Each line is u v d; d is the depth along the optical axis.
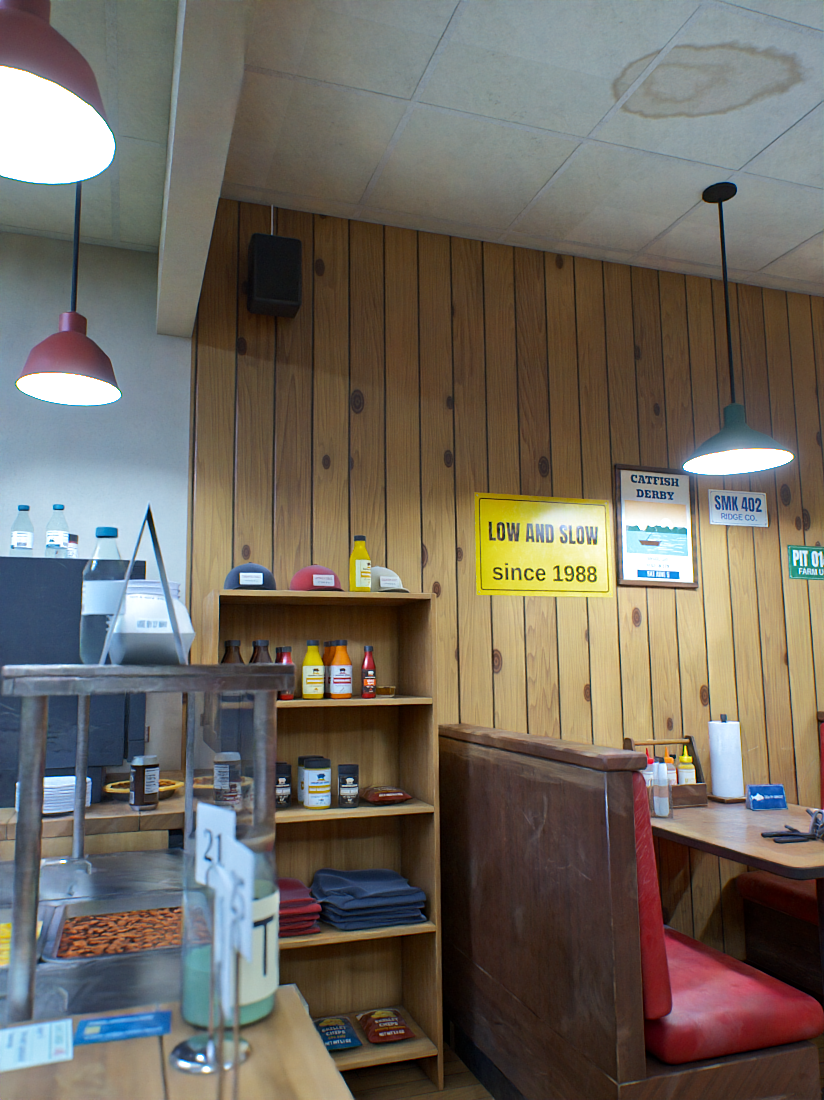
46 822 1.860
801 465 3.767
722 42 2.320
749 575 3.595
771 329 3.815
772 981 2.188
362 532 3.063
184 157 1.910
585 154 2.822
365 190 3.020
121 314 2.888
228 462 2.939
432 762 2.669
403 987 2.866
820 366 3.881
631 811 1.968
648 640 3.392
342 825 2.891
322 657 2.855
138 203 2.642
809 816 2.886
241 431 2.969
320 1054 0.726
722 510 3.593
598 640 3.318
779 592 3.635
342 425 3.093
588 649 3.299
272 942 0.809
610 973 1.913
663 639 3.415
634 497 3.449
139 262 2.931
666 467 3.531
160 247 2.716
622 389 3.511
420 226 3.277
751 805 3.017
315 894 2.707
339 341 3.133
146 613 1.301
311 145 2.758
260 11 2.192
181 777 2.562
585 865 2.031
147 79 2.086
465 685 3.114
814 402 3.841
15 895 0.832
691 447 3.586
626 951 1.917
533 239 3.387
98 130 1.231
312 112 2.594
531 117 2.629
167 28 1.920
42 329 2.798
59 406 2.783
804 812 2.963
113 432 2.828
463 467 3.228
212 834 0.754
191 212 2.141
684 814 2.949
